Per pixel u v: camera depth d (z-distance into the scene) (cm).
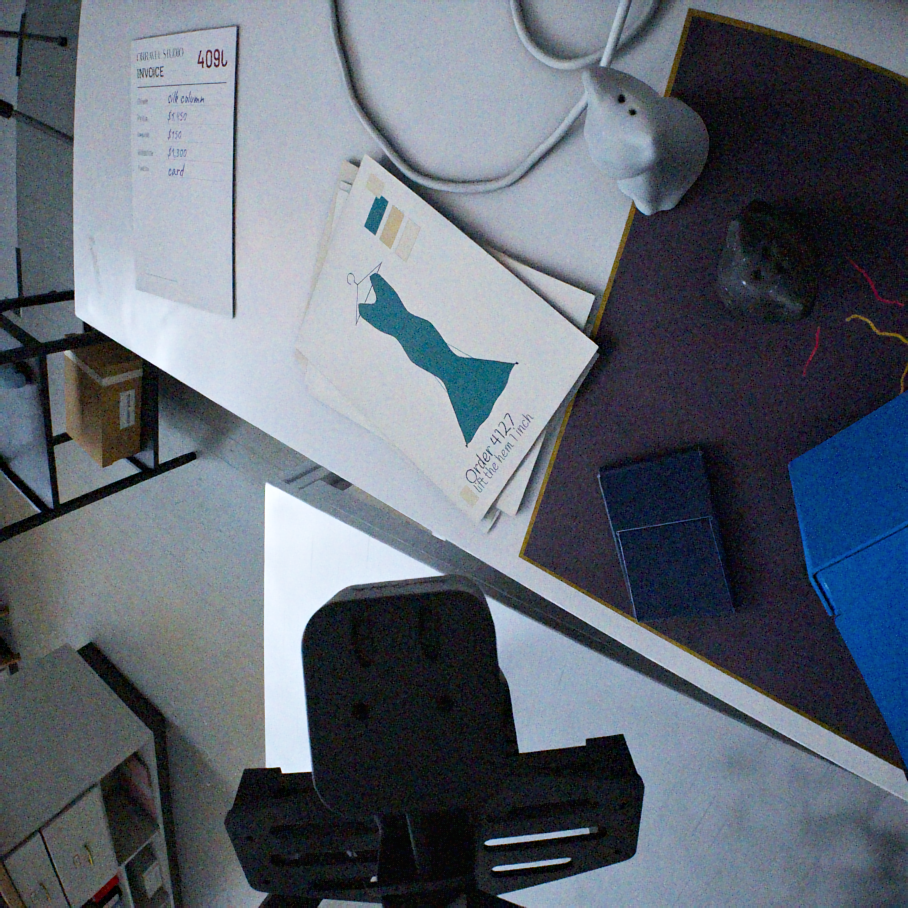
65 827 199.5
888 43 20.5
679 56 25.2
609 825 18.6
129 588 227.2
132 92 43.8
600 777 17.7
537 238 31.3
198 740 235.7
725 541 30.7
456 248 33.2
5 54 177.6
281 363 43.8
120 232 49.7
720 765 46.3
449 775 12.4
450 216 33.5
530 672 53.7
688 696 46.2
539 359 32.6
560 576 36.6
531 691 54.3
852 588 17.7
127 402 152.3
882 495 18.7
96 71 45.8
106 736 227.4
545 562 36.9
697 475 29.7
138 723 237.3
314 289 39.7
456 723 12.5
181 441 178.5
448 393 36.4
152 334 51.2
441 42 30.6
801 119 23.4
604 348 31.1
